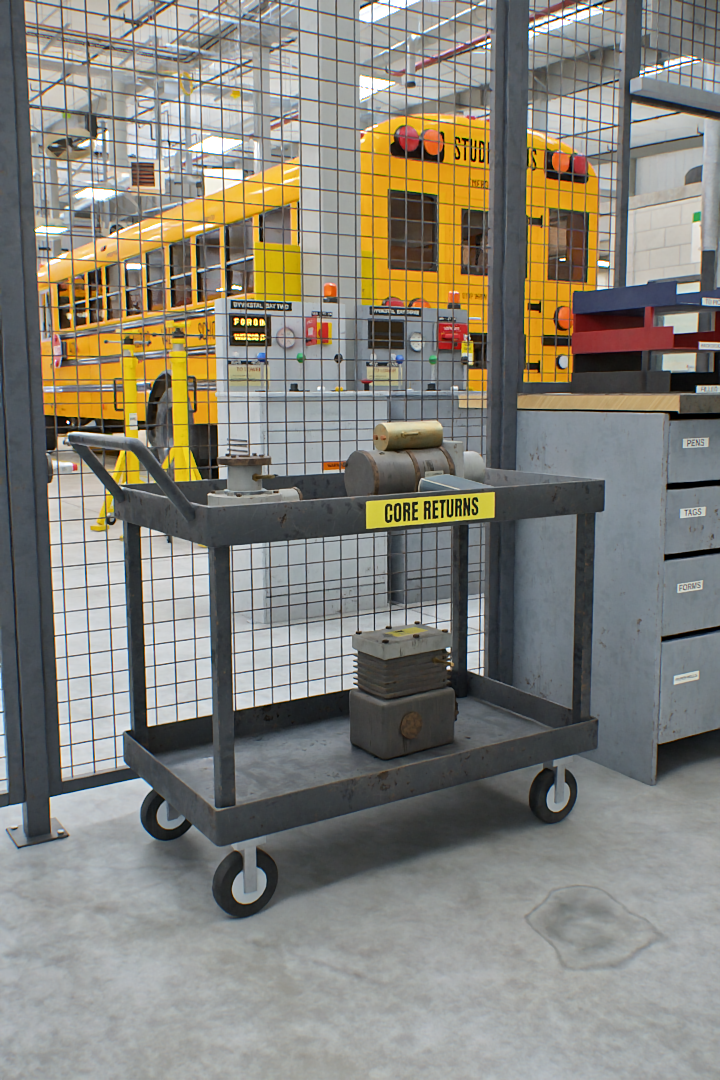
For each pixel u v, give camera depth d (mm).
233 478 2015
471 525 4756
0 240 2025
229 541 1711
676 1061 1459
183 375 6473
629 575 2481
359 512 1843
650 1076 1428
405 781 1969
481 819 2288
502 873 2031
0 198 2016
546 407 2685
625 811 2327
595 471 2552
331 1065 1455
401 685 2176
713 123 8200
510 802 2382
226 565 1730
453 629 2601
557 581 2701
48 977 1679
